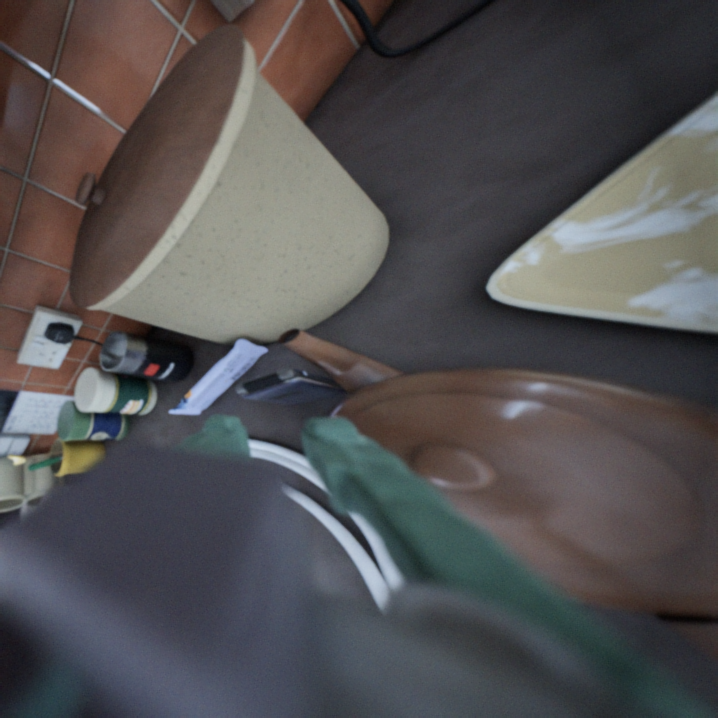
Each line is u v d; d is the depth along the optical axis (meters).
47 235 0.374
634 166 0.141
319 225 0.188
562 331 0.156
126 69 0.275
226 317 0.249
